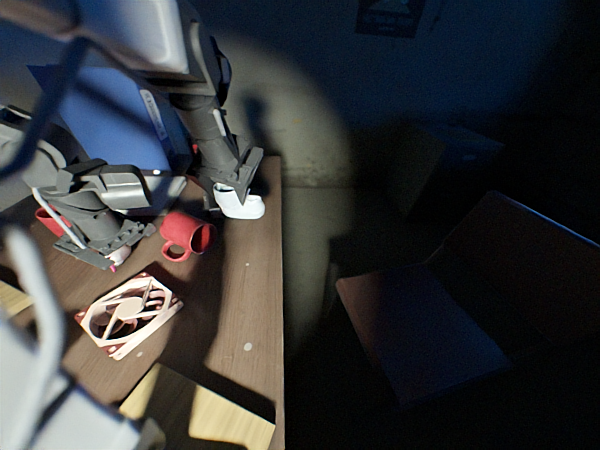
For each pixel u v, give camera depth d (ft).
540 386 3.130
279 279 1.500
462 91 5.602
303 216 6.039
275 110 5.550
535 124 6.416
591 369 3.355
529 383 3.152
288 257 4.795
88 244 1.145
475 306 4.110
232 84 5.073
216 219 1.978
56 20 0.337
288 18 4.358
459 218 6.451
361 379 3.060
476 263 2.172
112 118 2.214
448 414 2.814
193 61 0.639
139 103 2.125
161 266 1.525
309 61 4.885
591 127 5.535
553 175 6.324
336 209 6.418
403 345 1.992
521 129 6.492
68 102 2.099
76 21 0.342
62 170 0.839
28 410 0.267
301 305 3.901
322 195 7.009
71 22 0.346
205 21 4.289
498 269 1.990
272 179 2.664
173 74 0.669
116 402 0.939
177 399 0.916
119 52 0.467
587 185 5.625
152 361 1.068
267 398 0.982
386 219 6.175
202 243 1.710
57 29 0.356
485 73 5.352
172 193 2.134
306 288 4.191
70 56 0.332
